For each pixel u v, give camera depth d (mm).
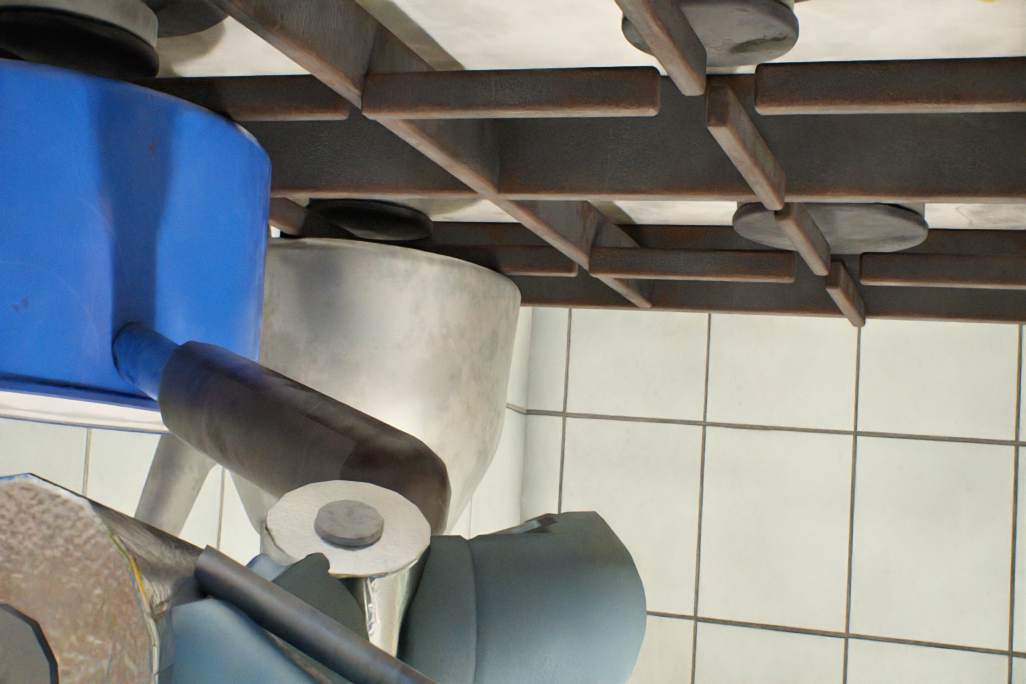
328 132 674
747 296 869
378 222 802
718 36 471
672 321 1506
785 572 1443
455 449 760
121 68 570
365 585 131
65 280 485
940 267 705
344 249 730
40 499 77
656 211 862
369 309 731
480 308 761
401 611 135
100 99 493
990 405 1390
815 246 668
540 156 636
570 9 557
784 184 591
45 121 486
